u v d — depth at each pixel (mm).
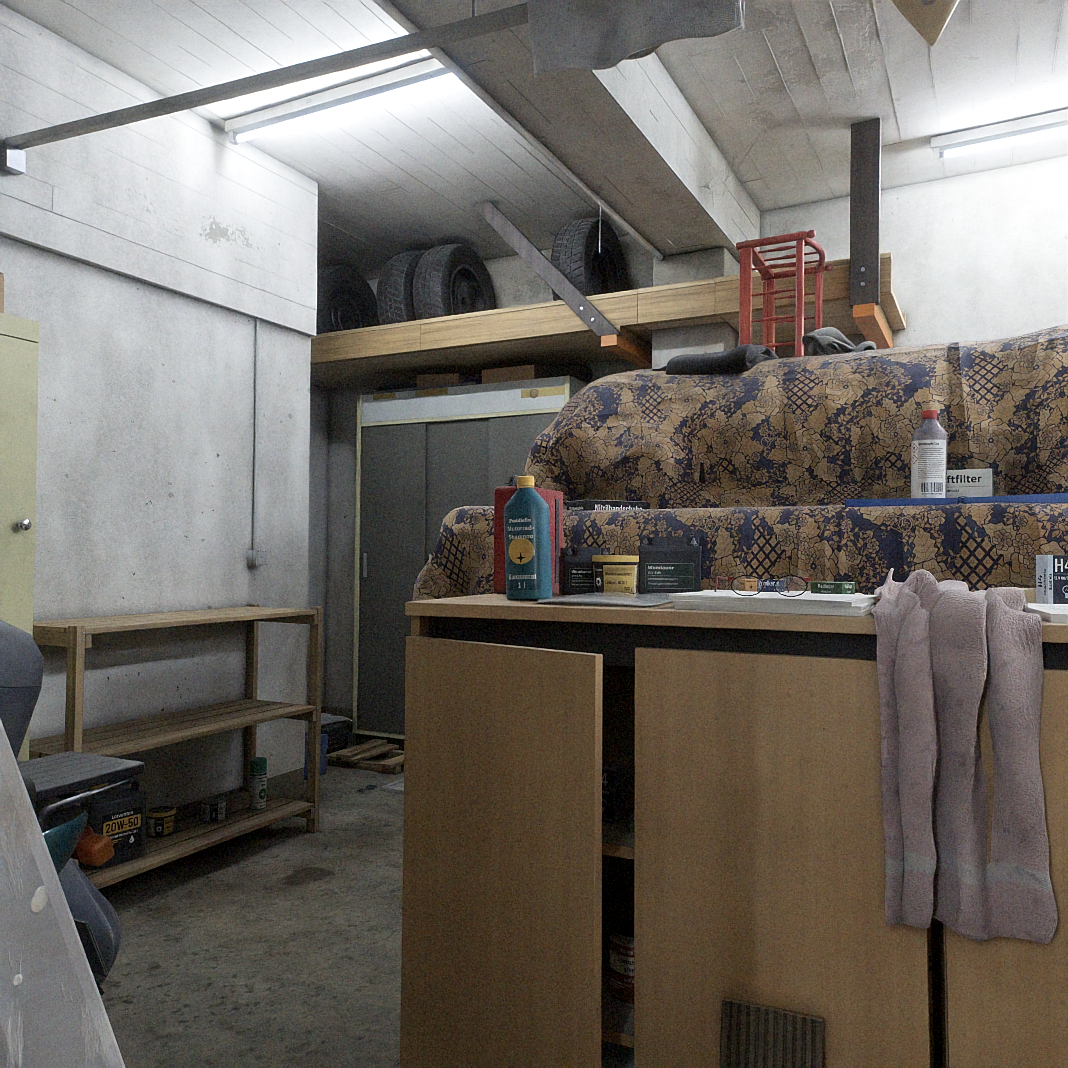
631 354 4224
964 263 4050
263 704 3641
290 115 3452
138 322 3336
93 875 2811
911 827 1228
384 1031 2129
